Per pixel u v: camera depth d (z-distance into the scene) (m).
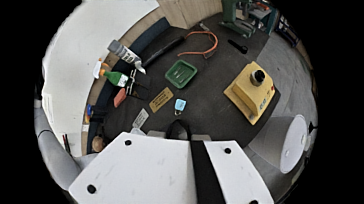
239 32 0.321
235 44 0.335
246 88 0.170
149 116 0.345
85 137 0.548
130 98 0.411
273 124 0.397
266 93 0.147
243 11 0.156
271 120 0.462
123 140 0.062
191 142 0.067
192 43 0.317
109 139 0.470
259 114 0.168
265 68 0.789
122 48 0.292
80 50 0.157
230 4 0.163
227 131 0.229
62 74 0.128
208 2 0.289
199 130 0.264
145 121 0.350
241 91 0.183
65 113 0.240
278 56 0.602
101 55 0.277
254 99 0.158
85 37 0.133
